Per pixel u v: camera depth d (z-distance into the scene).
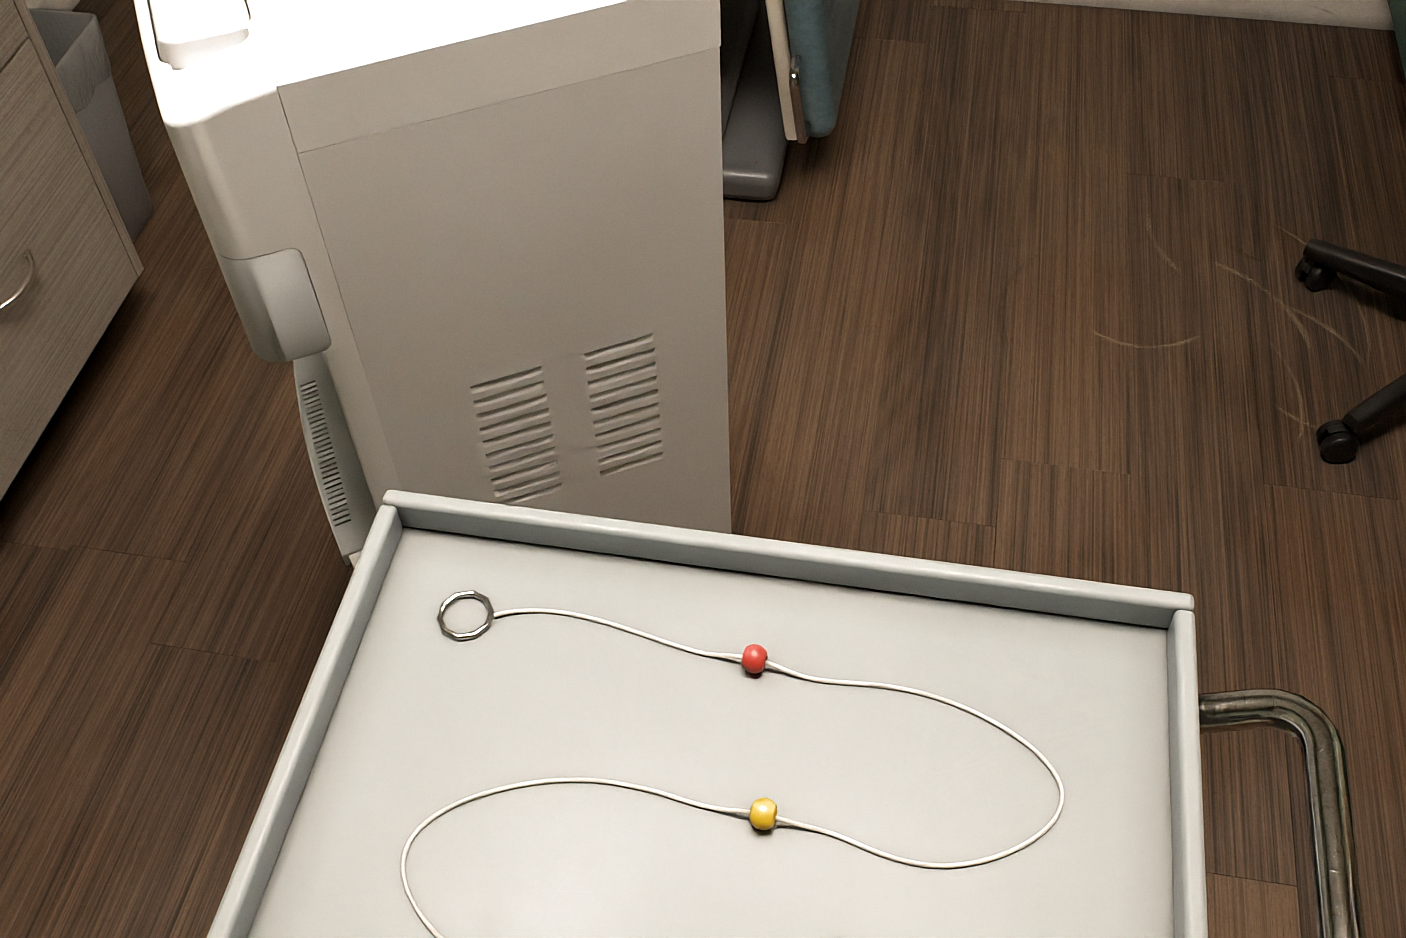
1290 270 2.179
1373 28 2.571
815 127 2.213
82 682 1.789
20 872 1.629
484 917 0.735
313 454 1.243
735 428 2.017
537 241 0.957
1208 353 2.075
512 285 0.978
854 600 0.851
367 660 0.837
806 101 2.182
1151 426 1.991
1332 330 2.096
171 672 1.794
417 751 0.798
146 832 1.655
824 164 2.381
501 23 0.838
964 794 0.769
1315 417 1.990
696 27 0.876
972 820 0.759
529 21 0.834
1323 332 2.094
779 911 0.732
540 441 1.108
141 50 2.674
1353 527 1.868
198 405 2.085
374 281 0.932
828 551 0.843
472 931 0.731
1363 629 1.768
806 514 1.916
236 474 1.998
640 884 0.744
